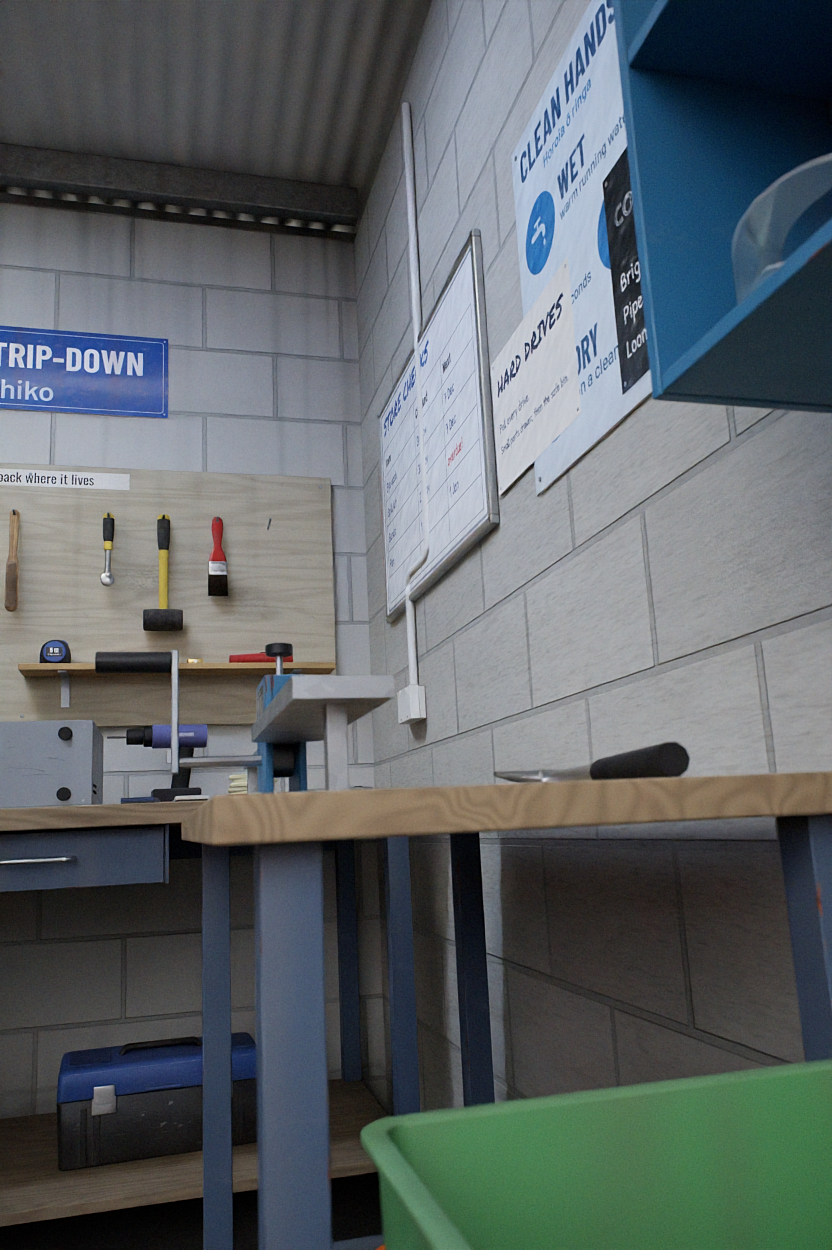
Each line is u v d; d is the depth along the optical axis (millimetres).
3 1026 2283
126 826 1893
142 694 2496
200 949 2430
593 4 1291
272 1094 576
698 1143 555
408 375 2230
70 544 2526
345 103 2620
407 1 2323
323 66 2499
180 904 2439
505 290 1634
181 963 2412
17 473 2527
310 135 2722
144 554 2570
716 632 1005
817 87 798
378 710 2585
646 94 765
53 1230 2114
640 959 1162
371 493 2686
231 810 574
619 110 1215
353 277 2926
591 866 1296
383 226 2553
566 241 1374
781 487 901
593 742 1292
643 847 1156
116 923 2392
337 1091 2297
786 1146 568
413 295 2162
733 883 973
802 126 801
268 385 2784
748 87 794
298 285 2873
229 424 2730
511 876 1593
